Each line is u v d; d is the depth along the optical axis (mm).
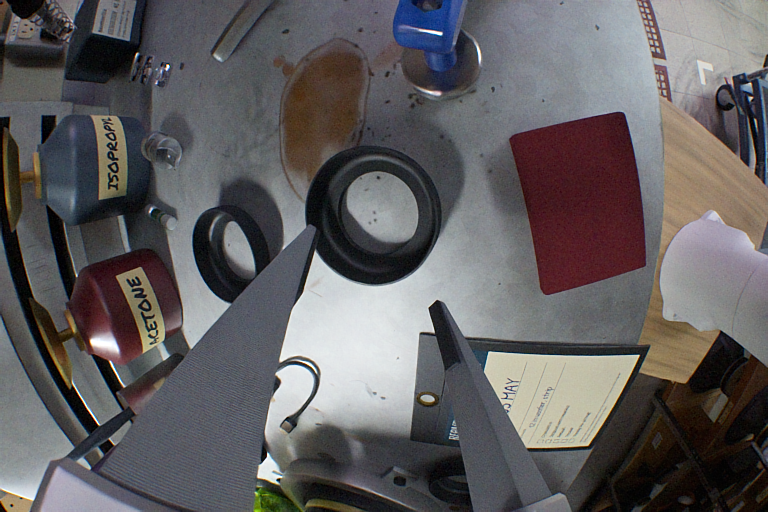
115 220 246
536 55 114
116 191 172
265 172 170
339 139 152
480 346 161
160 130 191
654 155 108
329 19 133
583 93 112
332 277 177
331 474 226
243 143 169
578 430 160
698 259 208
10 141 61
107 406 185
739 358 550
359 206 160
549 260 128
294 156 161
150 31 169
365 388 197
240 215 163
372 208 158
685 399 803
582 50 105
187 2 150
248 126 165
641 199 107
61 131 109
